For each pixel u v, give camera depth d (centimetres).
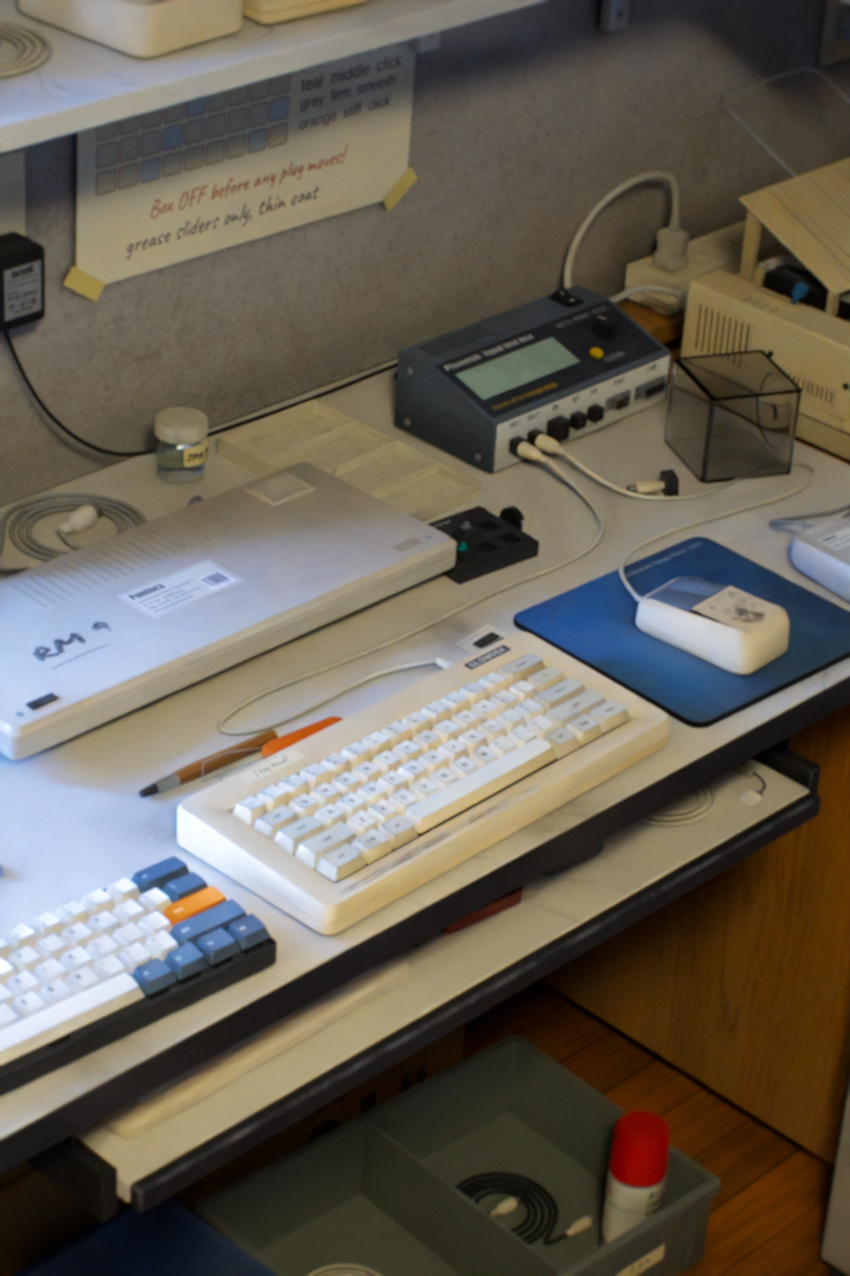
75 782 193.1
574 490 233.0
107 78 190.1
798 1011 269.1
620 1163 257.2
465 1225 258.3
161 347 236.4
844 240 256.1
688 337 256.3
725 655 208.4
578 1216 268.7
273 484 221.3
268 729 199.8
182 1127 180.7
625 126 268.5
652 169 274.1
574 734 196.1
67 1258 240.3
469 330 241.2
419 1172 261.2
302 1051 187.7
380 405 244.1
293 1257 261.9
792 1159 277.8
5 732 190.6
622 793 195.7
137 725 199.5
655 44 266.9
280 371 247.9
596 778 194.9
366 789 188.0
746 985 273.0
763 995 271.8
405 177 248.7
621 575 219.7
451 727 194.9
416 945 197.5
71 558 210.1
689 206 280.6
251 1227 260.2
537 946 199.0
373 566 211.6
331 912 178.5
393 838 184.1
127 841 187.6
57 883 183.2
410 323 257.7
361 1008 191.9
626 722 199.9
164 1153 178.5
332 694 203.6
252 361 244.9
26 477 231.3
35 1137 164.3
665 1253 260.1
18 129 182.8
